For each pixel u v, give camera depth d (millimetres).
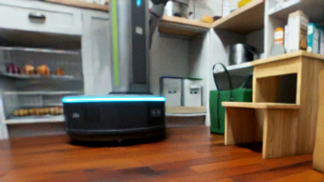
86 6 1397
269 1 1326
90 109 1030
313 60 926
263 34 1900
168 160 864
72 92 1791
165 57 2160
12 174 652
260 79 1208
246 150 1063
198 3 2244
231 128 1182
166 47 2146
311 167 793
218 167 784
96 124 1049
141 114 1138
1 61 1240
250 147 1135
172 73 2228
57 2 1309
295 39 972
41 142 1203
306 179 666
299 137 966
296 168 780
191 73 2285
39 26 1291
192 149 1070
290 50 999
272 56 1098
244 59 1789
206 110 2075
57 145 1122
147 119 1165
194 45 2172
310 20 1392
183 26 1811
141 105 1130
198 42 2095
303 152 995
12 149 1010
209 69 2005
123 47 1098
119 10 1058
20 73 1383
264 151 896
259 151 1046
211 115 1611
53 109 1455
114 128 1069
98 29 1478
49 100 1711
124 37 1091
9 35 1316
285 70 985
